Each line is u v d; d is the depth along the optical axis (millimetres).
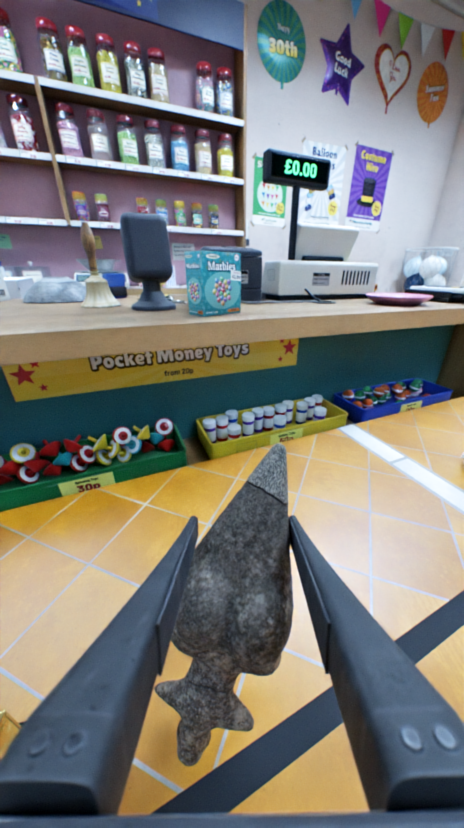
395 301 673
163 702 205
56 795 56
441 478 435
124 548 321
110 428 597
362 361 812
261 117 1965
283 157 638
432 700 70
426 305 710
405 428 576
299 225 739
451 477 437
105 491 404
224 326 454
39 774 56
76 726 64
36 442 549
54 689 73
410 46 2143
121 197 1842
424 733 63
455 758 59
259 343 653
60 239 1809
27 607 263
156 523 353
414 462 472
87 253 579
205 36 1564
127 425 609
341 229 785
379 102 2228
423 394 925
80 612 259
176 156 1768
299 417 726
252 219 2225
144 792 168
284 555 160
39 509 372
